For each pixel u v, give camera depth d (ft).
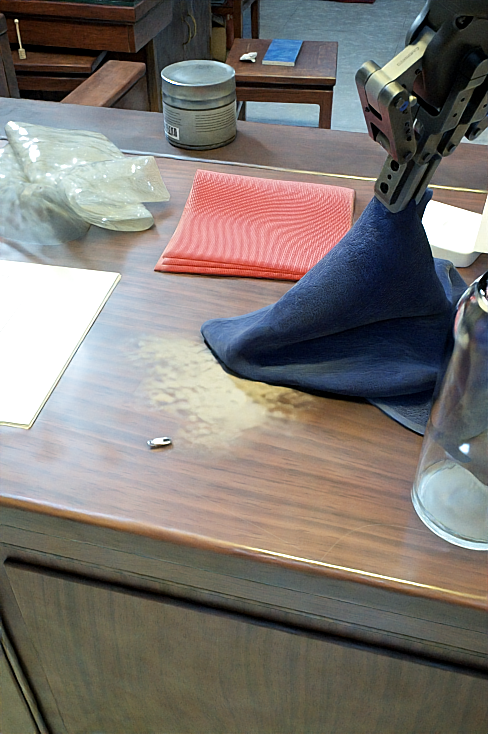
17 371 1.579
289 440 1.426
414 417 1.457
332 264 1.469
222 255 1.901
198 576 1.454
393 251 1.430
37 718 2.211
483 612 1.163
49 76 7.224
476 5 1.007
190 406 1.497
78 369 1.591
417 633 1.386
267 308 1.737
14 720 2.254
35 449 1.411
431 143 1.252
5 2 6.999
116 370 1.588
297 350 1.609
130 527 1.276
